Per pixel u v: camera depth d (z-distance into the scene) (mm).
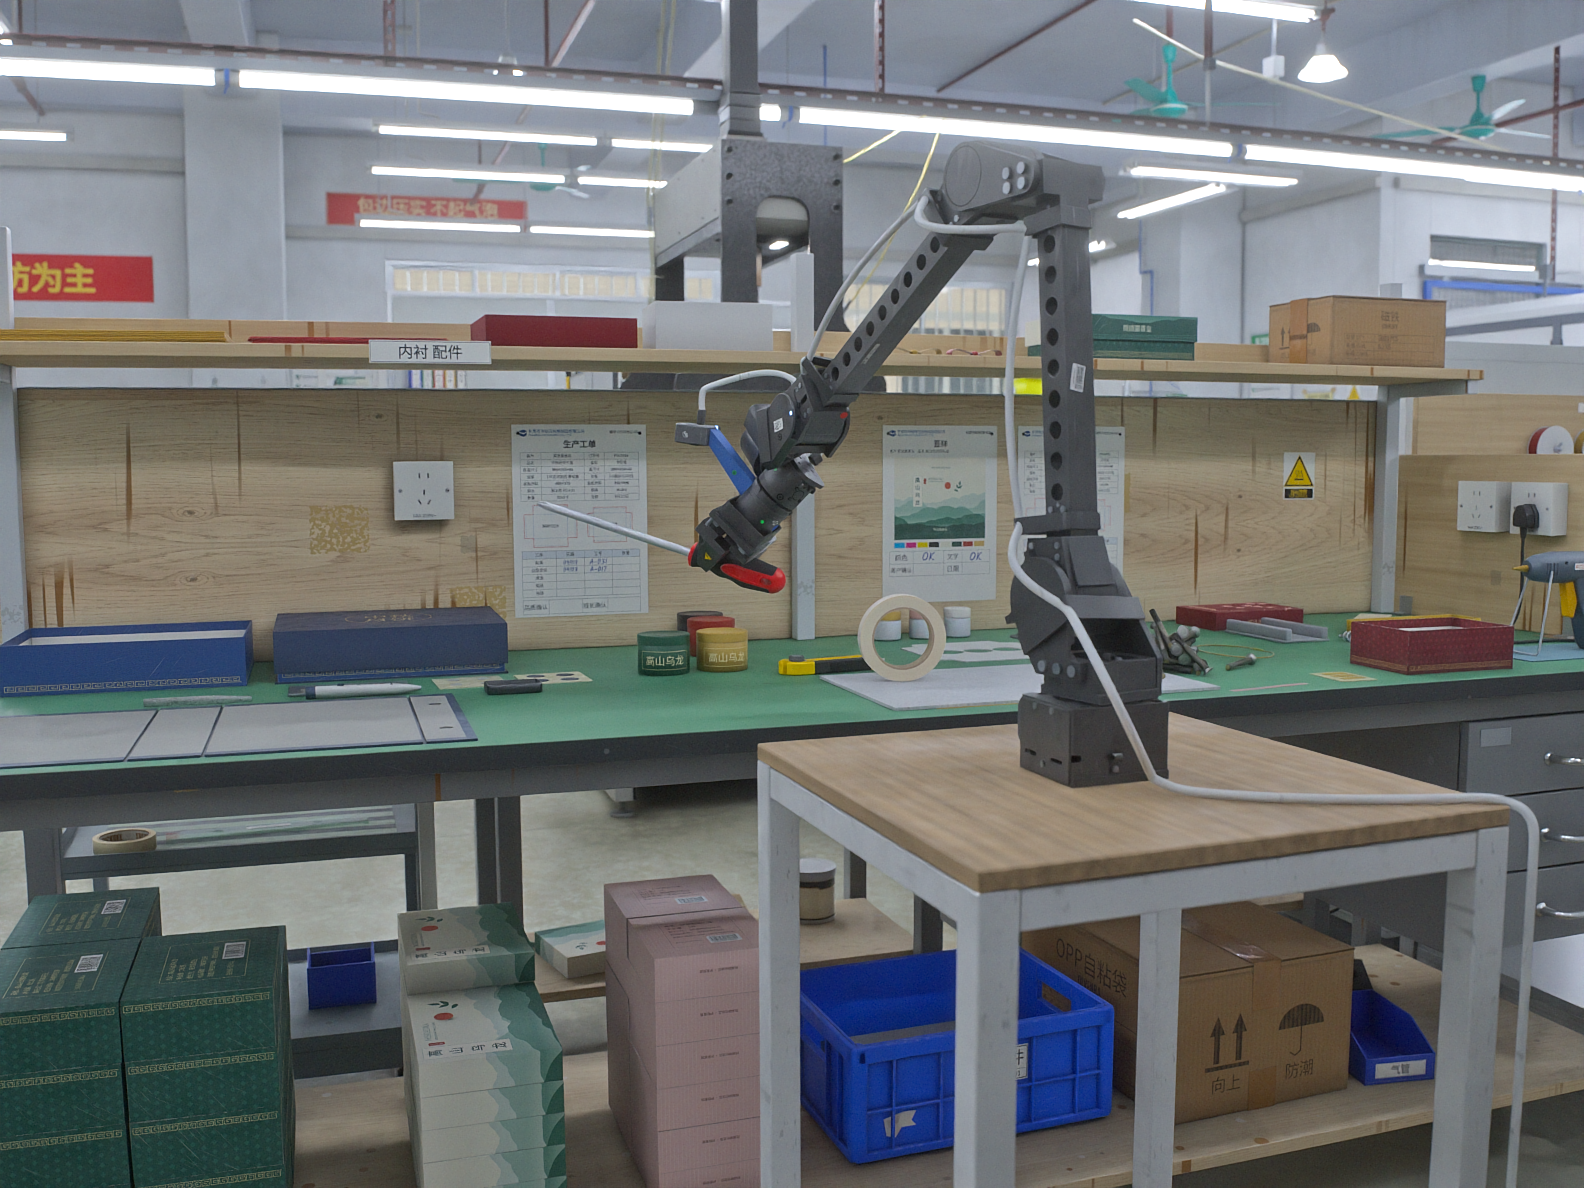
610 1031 2002
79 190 8347
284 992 1837
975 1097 950
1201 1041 1961
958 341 2372
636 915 1870
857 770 1242
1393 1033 2193
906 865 1048
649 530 2236
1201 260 10463
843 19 8287
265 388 2039
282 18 8124
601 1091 2085
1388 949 2658
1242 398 2551
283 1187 1579
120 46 4348
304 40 8517
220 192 8353
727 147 4363
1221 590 2575
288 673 1866
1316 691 1770
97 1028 1503
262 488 2052
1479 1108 1109
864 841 1123
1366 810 1084
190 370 8633
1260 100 9648
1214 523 2558
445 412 2123
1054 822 1059
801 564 2288
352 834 2342
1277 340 2500
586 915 3470
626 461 2214
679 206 4890
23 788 1321
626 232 10785
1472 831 1084
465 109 8849
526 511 2173
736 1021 1743
